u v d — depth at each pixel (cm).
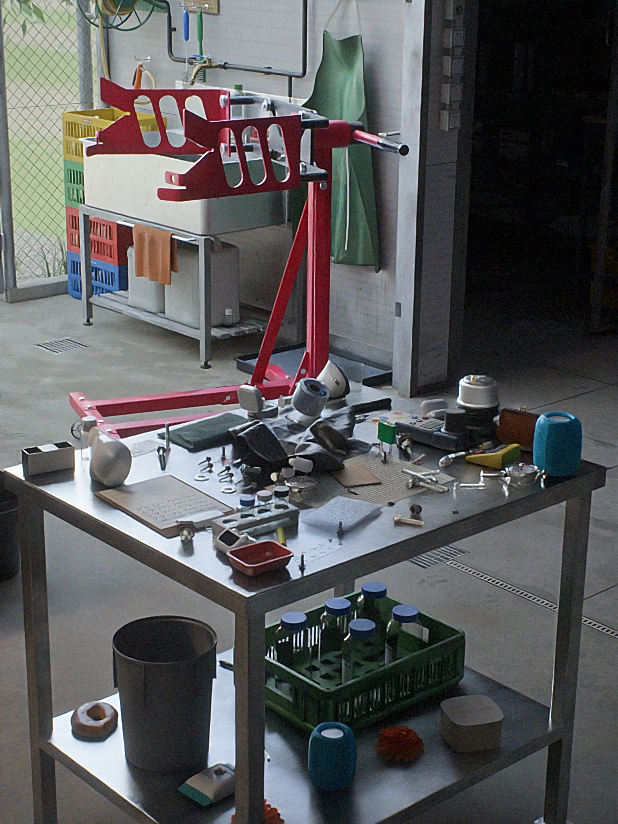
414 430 294.9
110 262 697.3
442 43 547.5
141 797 272.7
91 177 655.4
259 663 235.3
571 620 291.9
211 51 663.5
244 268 677.1
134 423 510.0
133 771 280.9
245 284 678.9
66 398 577.9
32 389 588.3
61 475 275.6
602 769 330.0
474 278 782.1
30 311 704.0
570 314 712.9
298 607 405.2
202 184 443.4
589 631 394.0
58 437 534.6
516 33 862.9
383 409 315.5
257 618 232.5
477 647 384.4
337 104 607.2
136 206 634.0
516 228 845.2
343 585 343.2
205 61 660.8
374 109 593.6
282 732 295.0
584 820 311.3
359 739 292.9
